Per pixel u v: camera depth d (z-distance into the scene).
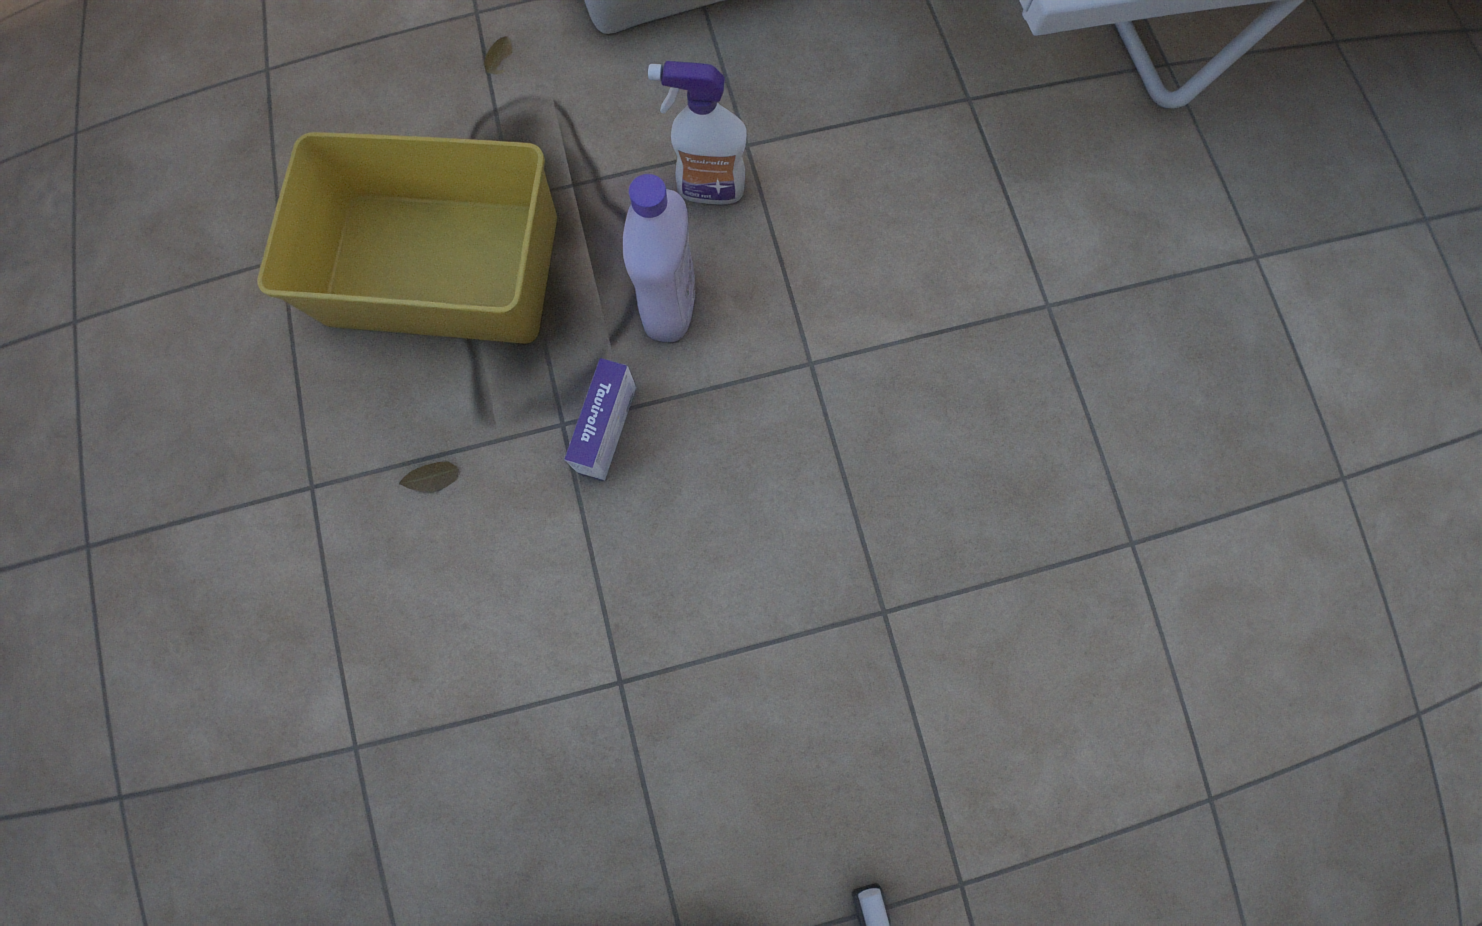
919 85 1.115
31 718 0.919
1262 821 0.909
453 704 0.934
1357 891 0.889
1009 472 0.998
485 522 0.980
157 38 1.133
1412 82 1.139
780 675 0.945
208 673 0.937
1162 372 1.028
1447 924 0.875
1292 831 0.906
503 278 1.043
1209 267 1.061
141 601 0.954
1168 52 1.136
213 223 1.063
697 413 1.011
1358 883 0.891
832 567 0.972
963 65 1.123
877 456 1.001
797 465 0.998
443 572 0.966
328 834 0.900
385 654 0.945
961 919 0.887
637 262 0.819
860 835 0.907
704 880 0.895
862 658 0.949
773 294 1.046
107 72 1.120
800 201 1.074
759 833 0.907
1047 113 1.108
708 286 1.047
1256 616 0.962
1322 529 0.986
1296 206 1.084
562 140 1.091
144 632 0.945
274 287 0.922
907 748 0.928
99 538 0.969
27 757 0.908
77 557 0.964
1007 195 1.079
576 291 1.044
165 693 0.930
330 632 0.950
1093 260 1.061
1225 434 1.011
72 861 0.882
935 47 1.129
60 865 0.881
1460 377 1.033
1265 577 0.973
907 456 1.002
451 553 0.971
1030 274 1.055
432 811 0.908
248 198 1.072
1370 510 0.992
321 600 0.958
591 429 0.913
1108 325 1.041
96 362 1.020
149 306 1.037
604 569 0.969
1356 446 1.010
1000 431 1.009
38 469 0.988
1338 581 0.972
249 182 1.077
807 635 0.955
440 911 0.884
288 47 1.125
